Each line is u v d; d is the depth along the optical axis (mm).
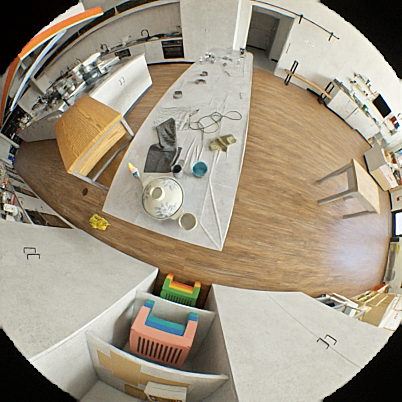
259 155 1622
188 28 1174
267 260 1339
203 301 1250
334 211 1436
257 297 986
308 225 1409
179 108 879
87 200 1521
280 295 1042
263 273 1306
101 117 621
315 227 1399
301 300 870
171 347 377
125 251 1379
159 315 692
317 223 1409
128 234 1423
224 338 417
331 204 1461
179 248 1390
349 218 1397
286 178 1551
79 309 285
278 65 1885
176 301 929
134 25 1024
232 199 719
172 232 686
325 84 1603
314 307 669
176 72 2183
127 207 717
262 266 1326
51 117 982
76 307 284
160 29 1359
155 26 1223
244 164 1592
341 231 1360
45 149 1877
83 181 1589
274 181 1542
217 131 819
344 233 1348
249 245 1384
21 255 233
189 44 1659
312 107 1975
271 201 1487
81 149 568
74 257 661
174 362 344
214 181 743
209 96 914
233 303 833
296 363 153
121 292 591
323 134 1773
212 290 1083
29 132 1343
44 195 1568
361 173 780
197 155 778
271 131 1722
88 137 586
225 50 1305
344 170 1005
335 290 1134
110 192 738
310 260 1304
